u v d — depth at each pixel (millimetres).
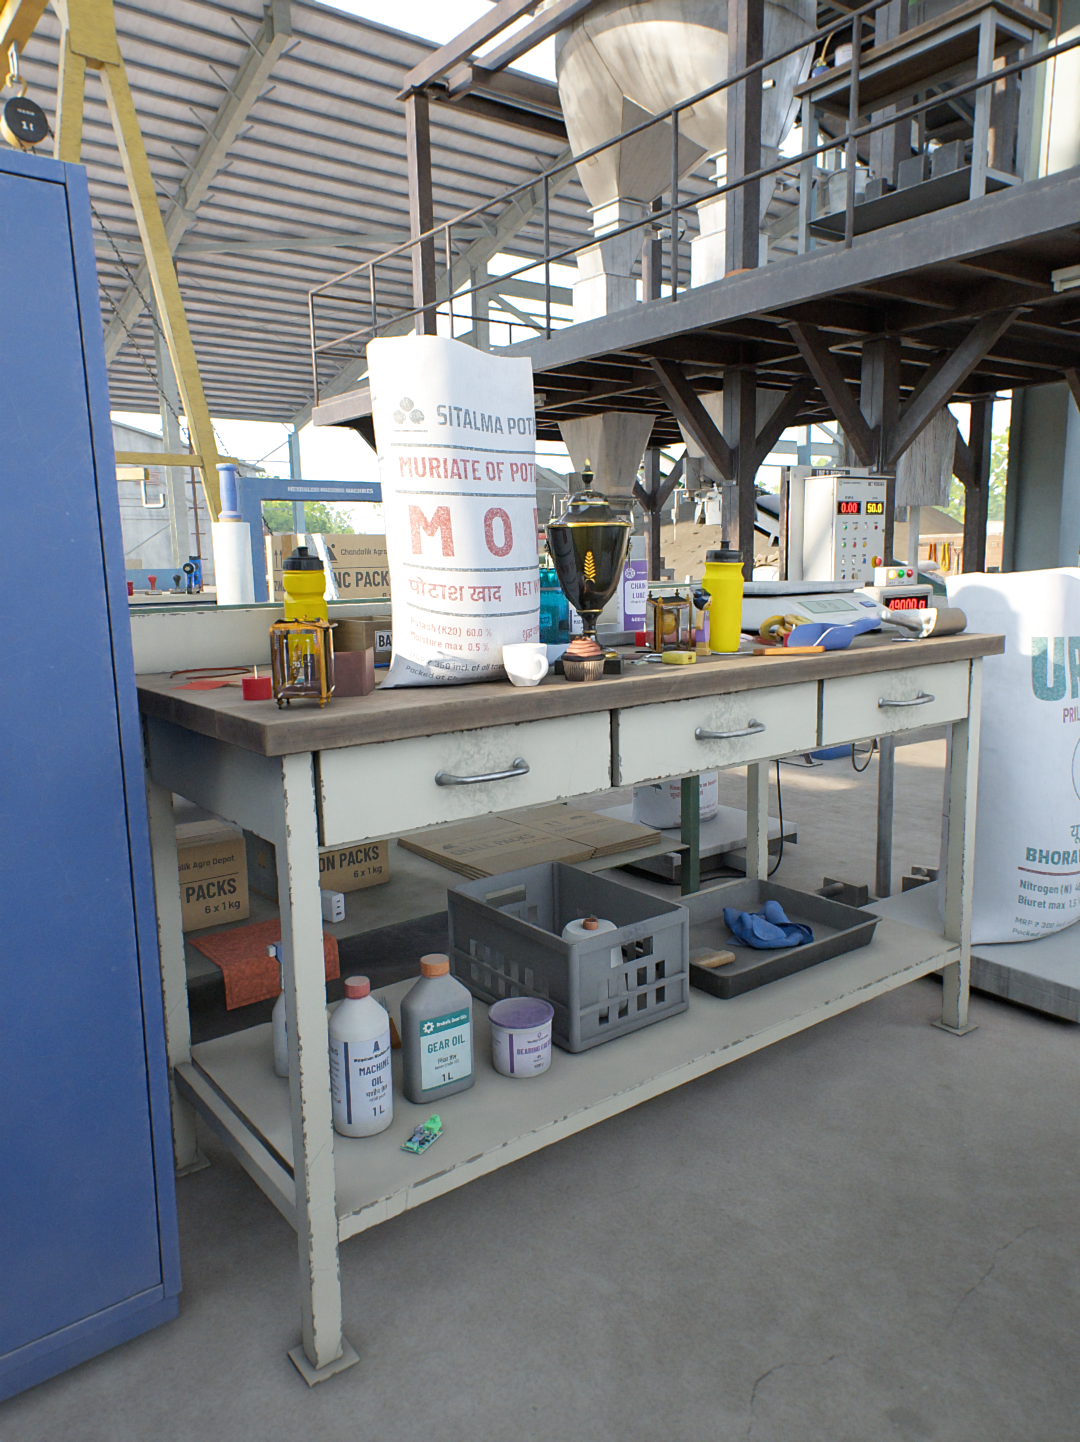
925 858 3485
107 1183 1367
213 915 2408
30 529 1223
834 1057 2138
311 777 1247
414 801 1339
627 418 9064
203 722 1339
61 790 1275
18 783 1245
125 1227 1389
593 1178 1743
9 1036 1273
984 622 2336
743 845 3384
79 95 4239
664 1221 1630
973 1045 2183
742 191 6262
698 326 5276
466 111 9390
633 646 2049
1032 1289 1479
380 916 2448
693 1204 1671
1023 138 4306
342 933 2343
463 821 1414
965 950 2224
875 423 5707
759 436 6710
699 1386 1316
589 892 2098
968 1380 1323
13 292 1187
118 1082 1360
